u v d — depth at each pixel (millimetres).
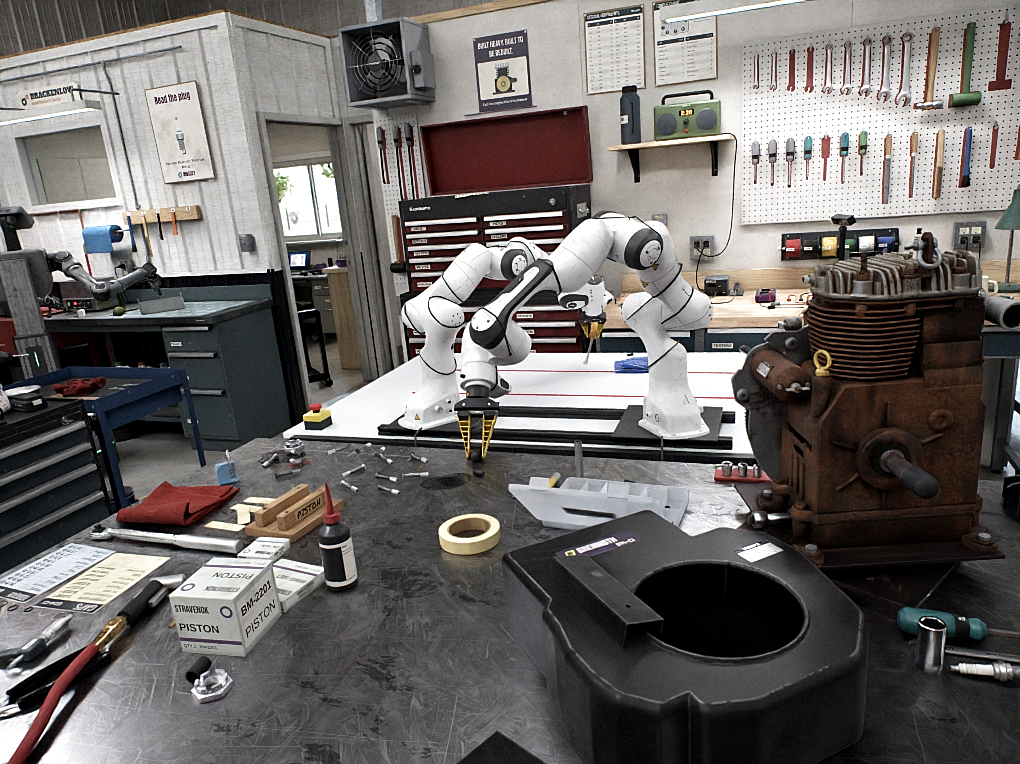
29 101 5008
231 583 1042
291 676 975
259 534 1384
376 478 1619
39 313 4044
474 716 872
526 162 3764
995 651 904
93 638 1104
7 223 4021
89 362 5577
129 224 4934
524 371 2955
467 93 3804
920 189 3190
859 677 732
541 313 3491
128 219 4926
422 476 1607
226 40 4327
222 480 1664
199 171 4668
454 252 3598
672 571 1068
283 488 1614
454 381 2319
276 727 883
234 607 1004
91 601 1209
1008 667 848
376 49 3675
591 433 2104
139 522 1482
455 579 1179
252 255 4741
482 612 1082
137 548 1388
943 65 3033
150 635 1099
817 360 1043
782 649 747
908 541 1086
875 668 893
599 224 1700
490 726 854
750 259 3544
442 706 894
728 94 3369
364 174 5599
